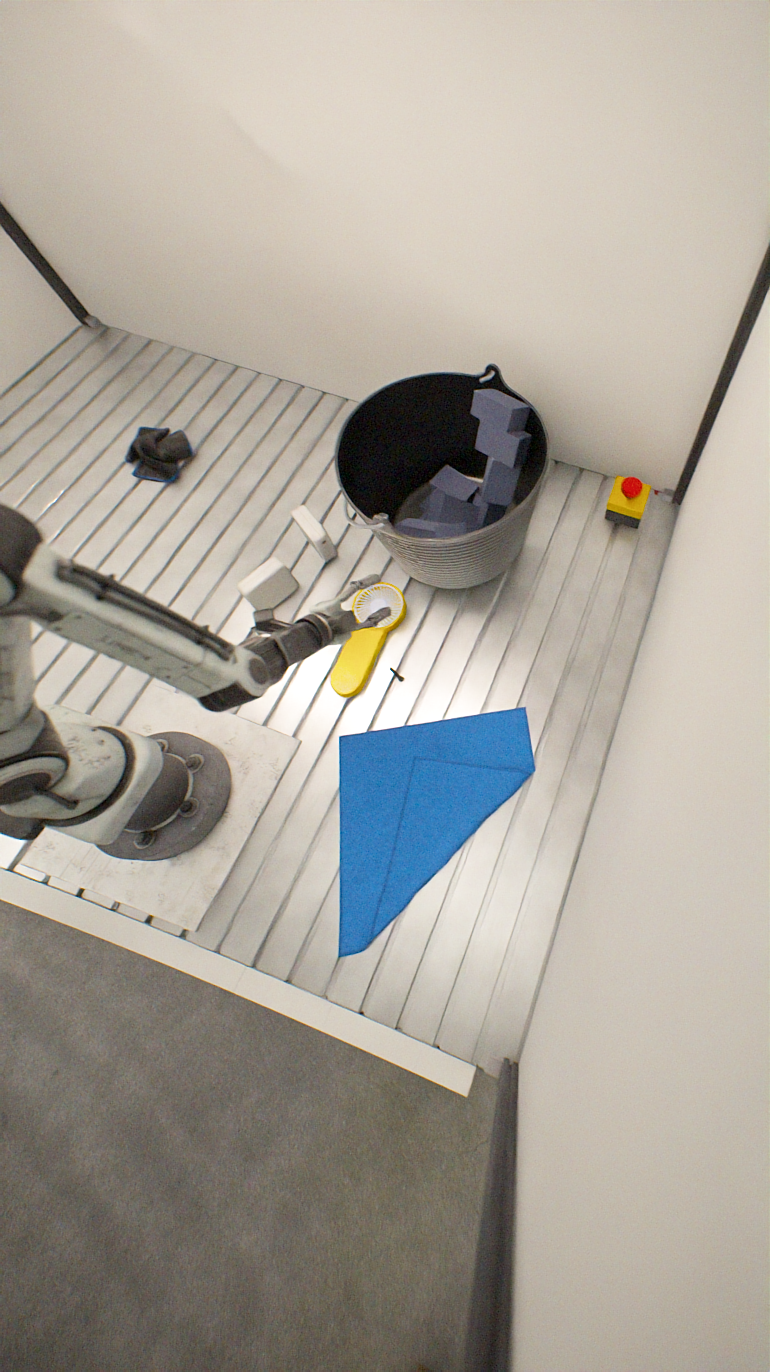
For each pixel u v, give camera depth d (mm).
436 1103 1334
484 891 809
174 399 1200
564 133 669
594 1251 207
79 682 924
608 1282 185
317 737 897
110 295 1198
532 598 1020
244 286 1045
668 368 888
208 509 1086
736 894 173
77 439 1143
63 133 913
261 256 973
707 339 825
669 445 1024
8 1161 1285
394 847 828
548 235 775
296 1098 1332
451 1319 1198
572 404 1019
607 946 362
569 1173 278
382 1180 1278
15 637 455
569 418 1050
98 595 451
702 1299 126
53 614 435
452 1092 1343
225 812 835
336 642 708
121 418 1172
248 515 1078
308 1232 1243
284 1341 1182
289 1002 748
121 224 1024
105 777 648
